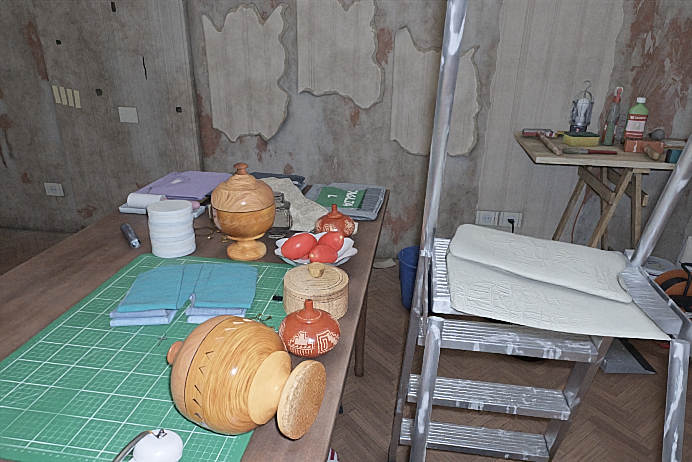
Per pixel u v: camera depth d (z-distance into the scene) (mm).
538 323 640
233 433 608
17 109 2922
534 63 2402
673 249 2650
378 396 1810
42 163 3038
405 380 1153
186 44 2570
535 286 723
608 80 2382
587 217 2654
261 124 2727
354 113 2629
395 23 2428
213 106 2729
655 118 2415
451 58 625
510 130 2541
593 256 791
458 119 2557
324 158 2751
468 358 2032
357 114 2628
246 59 2603
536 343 987
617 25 2287
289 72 2598
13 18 2712
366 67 2526
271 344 625
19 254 2890
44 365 778
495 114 2522
